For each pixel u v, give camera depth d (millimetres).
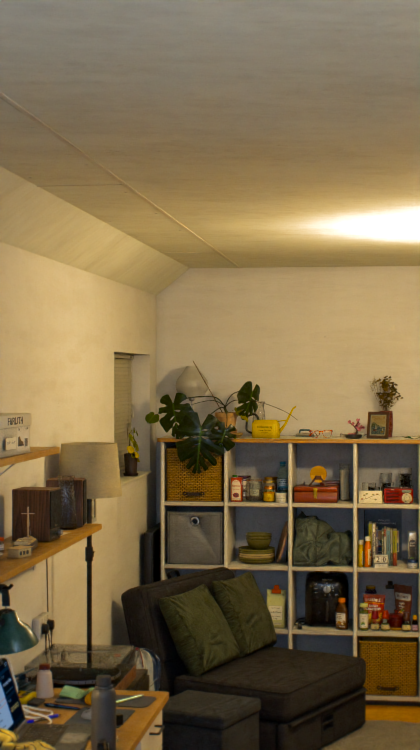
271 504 7409
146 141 3605
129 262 6554
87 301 6094
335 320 7772
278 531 7794
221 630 6650
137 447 7311
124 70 2765
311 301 7790
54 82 2878
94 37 2494
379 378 7588
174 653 6579
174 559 7487
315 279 7787
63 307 5643
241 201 4851
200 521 7470
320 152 3783
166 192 4611
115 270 6490
